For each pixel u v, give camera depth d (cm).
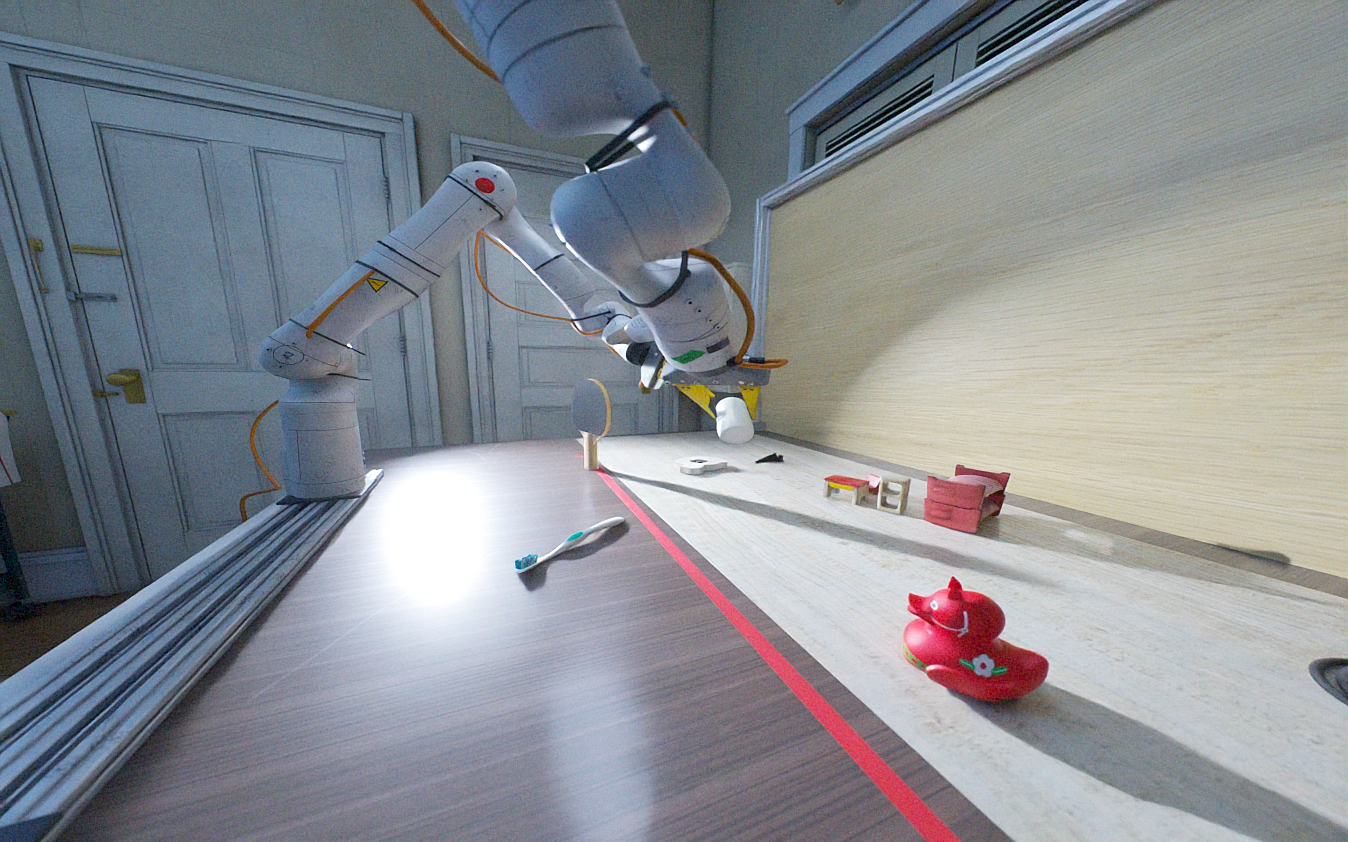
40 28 117.4
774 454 100.8
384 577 45.8
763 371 42.6
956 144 83.8
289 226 145.2
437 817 21.9
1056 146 69.4
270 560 48.1
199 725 27.2
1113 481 65.5
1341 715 28.8
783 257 134.0
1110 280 64.4
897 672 32.4
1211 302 55.6
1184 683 31.6
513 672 32.1
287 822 21.5
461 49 28.1
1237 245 53.4
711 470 92.0
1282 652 35.1
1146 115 59.9
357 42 142.5
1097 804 22.8
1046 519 65.0
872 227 102.9
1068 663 33.6
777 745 26.2
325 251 150.1
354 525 60.0
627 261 26.0
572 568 48.2
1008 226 76.4
